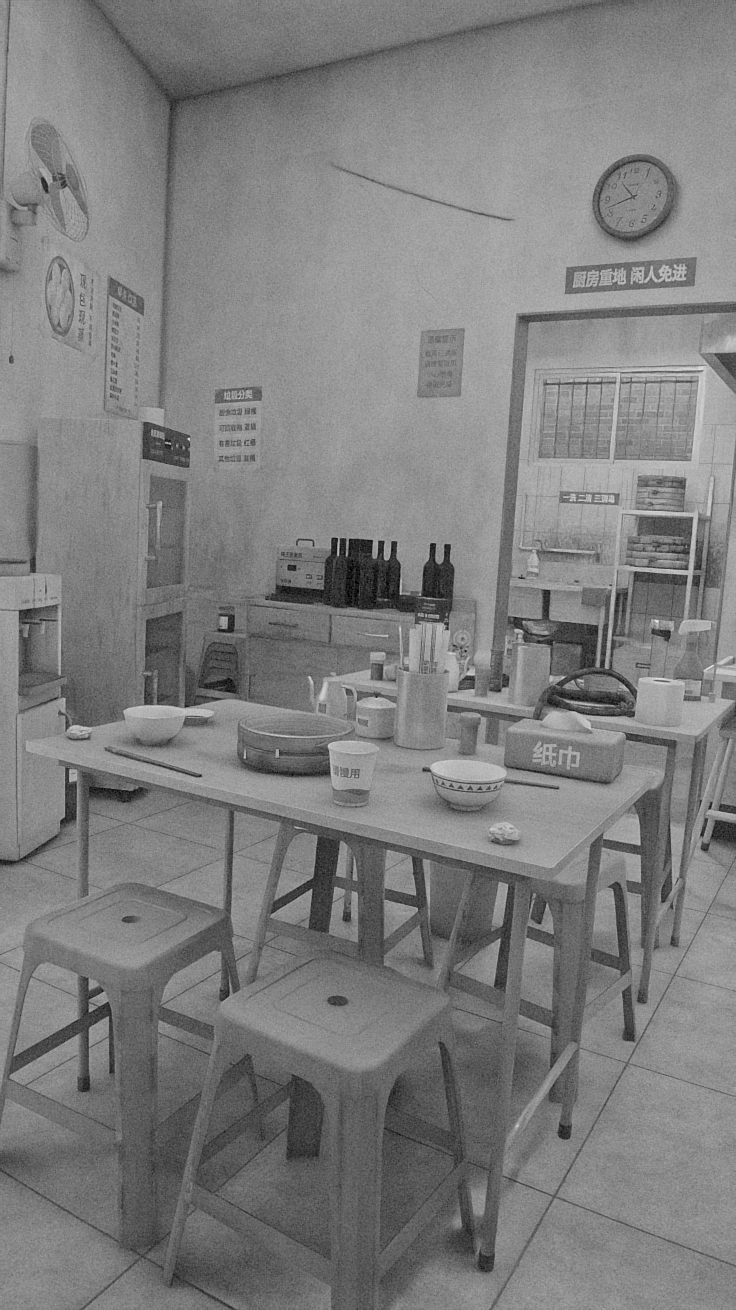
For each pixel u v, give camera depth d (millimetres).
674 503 6649
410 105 3934
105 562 3489
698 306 3430
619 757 1632
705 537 6951
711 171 3350
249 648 4110
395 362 4095
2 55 3046
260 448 4510
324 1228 1458
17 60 3143
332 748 1410
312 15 3709
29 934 1492
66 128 3546
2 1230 1400
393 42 3895
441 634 1784
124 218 4167
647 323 7041
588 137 3566
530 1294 1340
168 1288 1314
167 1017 1775
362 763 1364
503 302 3814
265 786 1463
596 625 7483
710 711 2363
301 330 4327
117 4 3674
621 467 7280
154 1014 1415
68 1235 1403
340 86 4097
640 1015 2199
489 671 2374
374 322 4128
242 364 4518
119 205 4100
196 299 4625
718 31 3281
